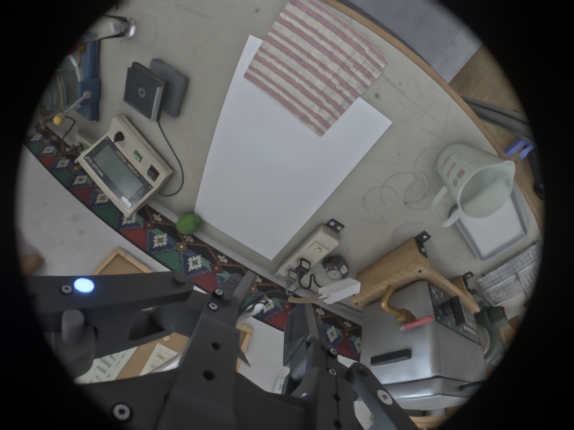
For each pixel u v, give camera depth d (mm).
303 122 294
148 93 269
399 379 218
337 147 308
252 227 482
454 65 586
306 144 321
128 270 390
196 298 70
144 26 248
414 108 238
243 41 246
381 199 342
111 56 295
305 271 428
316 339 75
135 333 53
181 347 347
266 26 225
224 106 317
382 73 225
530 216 243
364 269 459
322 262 463
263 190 404
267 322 481
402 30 529
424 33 505
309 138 313
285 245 491
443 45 503
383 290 358
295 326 95
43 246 305
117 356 272
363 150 298
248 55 256
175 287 61
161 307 61
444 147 253
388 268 383
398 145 277
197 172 429
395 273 356
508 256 309
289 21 211
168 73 284
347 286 121
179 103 325
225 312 64
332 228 412
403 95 233
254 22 225
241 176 399
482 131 215
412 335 249
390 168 303
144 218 499
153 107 275
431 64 566
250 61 261
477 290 396
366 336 334
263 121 316
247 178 397
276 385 380
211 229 541
